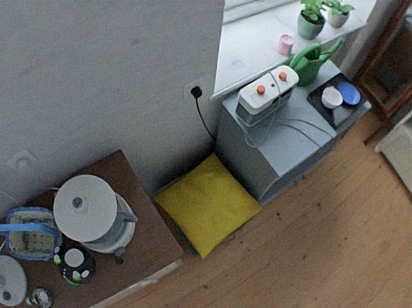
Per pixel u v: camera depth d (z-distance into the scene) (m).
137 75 0.773
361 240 1.665
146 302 1.476
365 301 1.473
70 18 0.499
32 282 0.752
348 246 1.649
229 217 1.239
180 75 0.891
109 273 0.795
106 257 0.817
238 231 1.690
